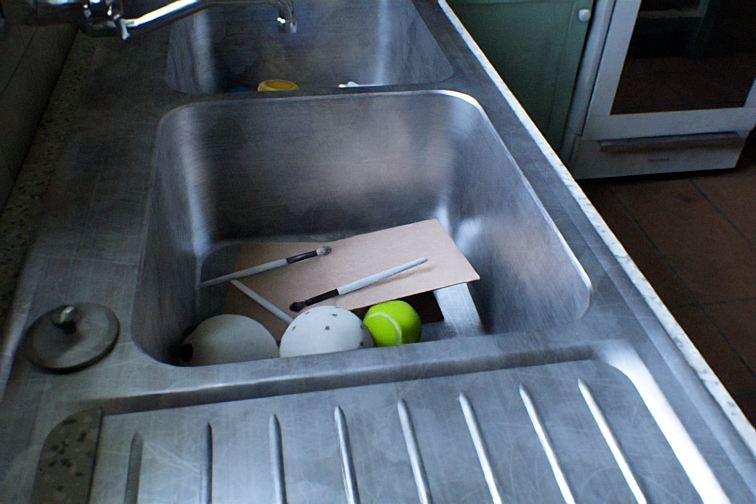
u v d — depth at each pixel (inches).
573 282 23.73
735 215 86.40
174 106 31.45
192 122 32.12
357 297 30.18
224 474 17.08
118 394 18.59
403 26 45.95
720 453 17.70
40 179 26.67
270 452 17.61
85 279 22.14
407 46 45.11
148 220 24.86
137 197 25.77
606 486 17.14
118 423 18.16
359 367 19.59
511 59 79.37
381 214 37.22
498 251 30.57
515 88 81.89
